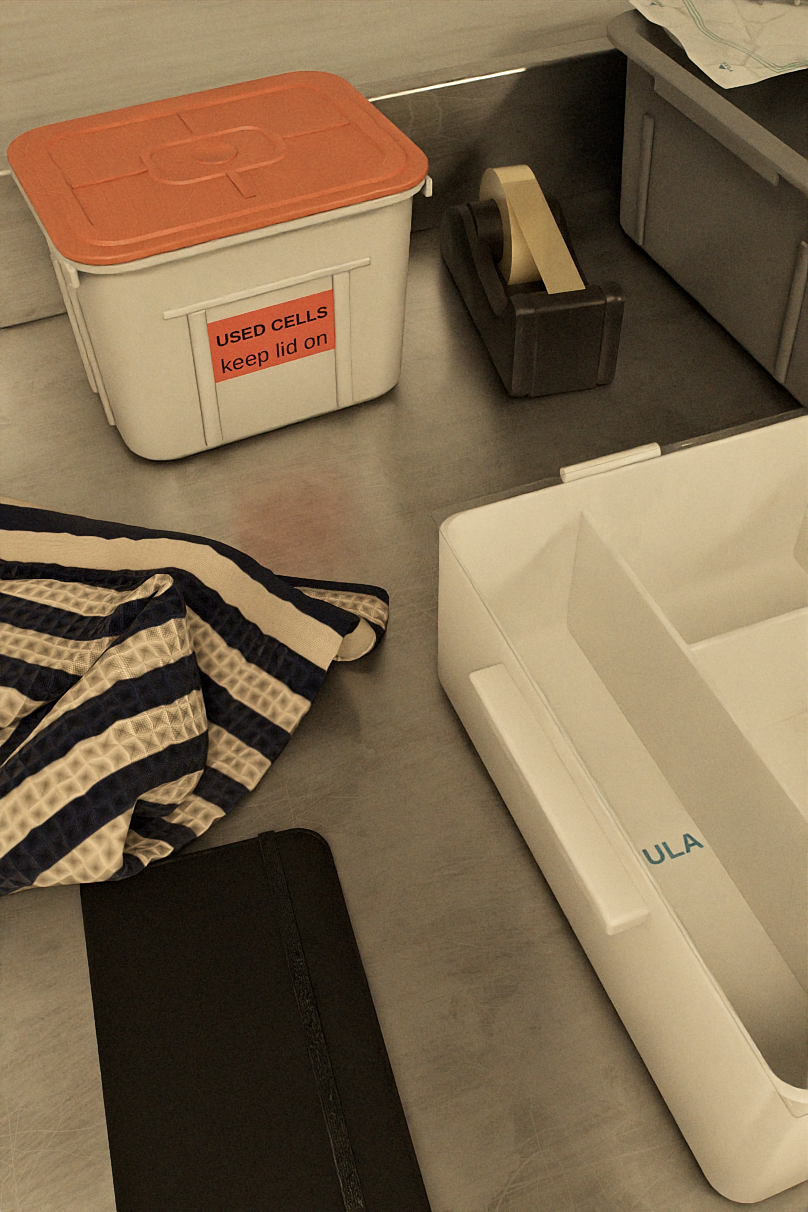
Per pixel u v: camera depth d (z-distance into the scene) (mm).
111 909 408
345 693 494
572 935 419
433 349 656
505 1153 369
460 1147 370
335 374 597
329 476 586
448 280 703
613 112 737
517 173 642
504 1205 359
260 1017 382
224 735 472
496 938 418
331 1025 380
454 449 598
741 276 627
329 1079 367
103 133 567
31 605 475
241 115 578
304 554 549
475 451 597
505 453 596
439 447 600
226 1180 348
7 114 648
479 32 724
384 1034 395
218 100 587
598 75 715
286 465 592
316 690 474
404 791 460
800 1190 360
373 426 612
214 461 595
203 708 451
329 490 579
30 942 419
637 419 613
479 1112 378
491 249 655
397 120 683
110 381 559
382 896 430
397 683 497
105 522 545
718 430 606
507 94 700
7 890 413
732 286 638
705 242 649
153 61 660
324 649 475
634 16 665
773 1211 356
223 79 682
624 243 729
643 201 692
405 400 626
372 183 530
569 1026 396
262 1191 346
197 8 650
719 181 617
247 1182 348
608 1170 365
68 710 420
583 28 749
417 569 542
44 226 512
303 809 456
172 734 428
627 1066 387
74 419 619
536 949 415
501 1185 363
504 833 447
